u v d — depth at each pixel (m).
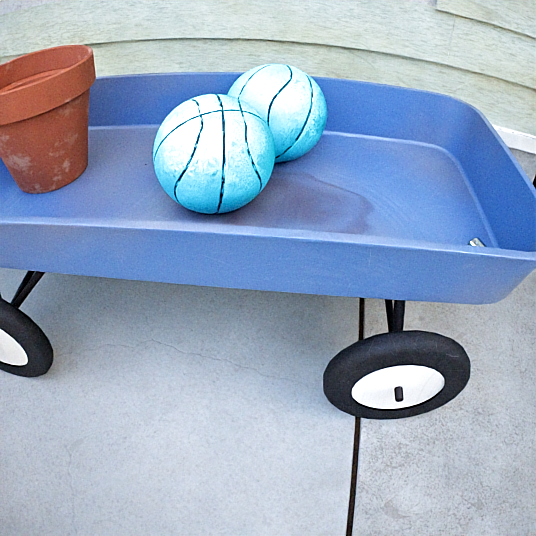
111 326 0.715
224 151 0.449
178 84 0.673
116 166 0.627
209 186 0.464
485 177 0.577
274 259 0.413
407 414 0.587
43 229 0.400
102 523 0.476
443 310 0.763
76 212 0.546
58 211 0.548
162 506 0.505
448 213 0.569
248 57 0.816
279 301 0.770
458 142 0.667
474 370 0.670
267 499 0.522
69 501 0.492
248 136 0.458
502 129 0.811
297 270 0.425
